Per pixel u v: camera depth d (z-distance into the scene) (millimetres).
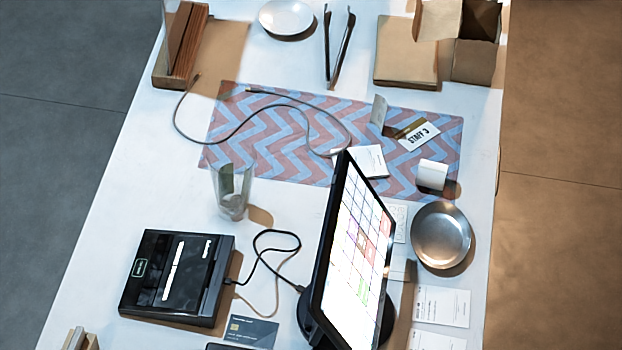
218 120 2137
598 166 3329
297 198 2017
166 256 1891
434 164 2015
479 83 2223
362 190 1794
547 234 3151
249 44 2283
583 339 2923
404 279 1905
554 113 3469
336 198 1702
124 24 3670
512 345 2903
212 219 1979
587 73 3594
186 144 2095
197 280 1849
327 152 2093
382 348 1815
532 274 3057
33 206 3152
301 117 2150
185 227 1965
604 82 3569
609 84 3563
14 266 3013
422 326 1845
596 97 3522
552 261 3088
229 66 2238
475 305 1877
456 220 1988
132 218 1974
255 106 2166
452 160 2091
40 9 3704
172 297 1831
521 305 2987
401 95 2201
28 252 3045
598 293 3022
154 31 3653
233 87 2198
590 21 3763
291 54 2268
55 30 3639
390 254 1846
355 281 1706
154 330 1822
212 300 1818
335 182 1721
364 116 2158
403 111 2171
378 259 1798
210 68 2232
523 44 3675
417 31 2192
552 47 3670
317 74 2232
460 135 2134
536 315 2968
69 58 3554
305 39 2299
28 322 2897
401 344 1821
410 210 2008
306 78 2223
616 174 3310
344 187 1743
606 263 3090
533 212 3202
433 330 1841
